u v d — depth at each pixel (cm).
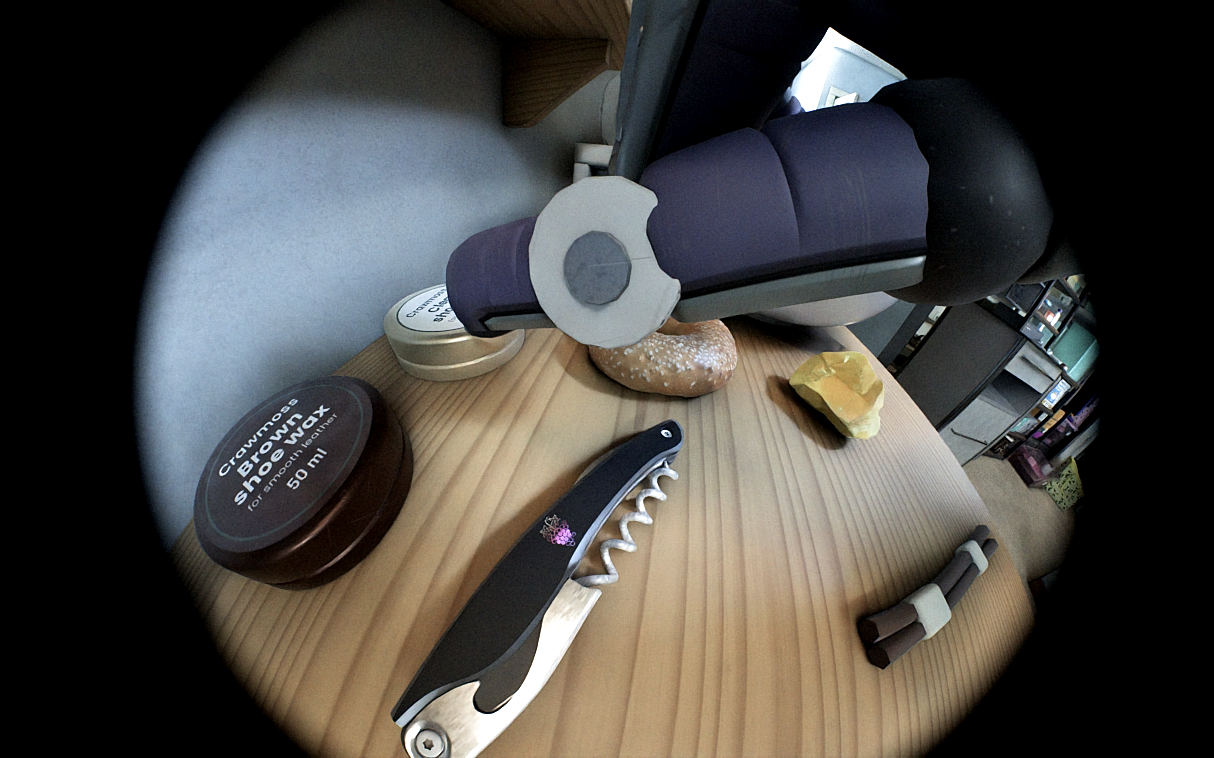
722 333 13.5
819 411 13.4
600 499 7.5
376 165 10.9
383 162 11.3
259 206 6.0
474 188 20.1
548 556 6.1
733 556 7.7
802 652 5.4
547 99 18.3
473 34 11.8
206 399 5.5
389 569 5.9
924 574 6.9
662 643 5.7
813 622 6.1
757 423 12.6
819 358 13.8
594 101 39.1
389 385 11.1
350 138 8.7
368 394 7.6
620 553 7.5
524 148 25.1
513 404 11.4
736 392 14.2
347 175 9.5
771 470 10.5
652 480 9.0
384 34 6.7
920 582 6.6
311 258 9.4
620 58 17.9
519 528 7.6
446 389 11.5
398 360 11.8
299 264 8.8
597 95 39.4
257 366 7.8
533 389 12.3
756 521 8.7
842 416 11.4
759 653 5.5
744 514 8.9
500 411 11.0
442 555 6.6
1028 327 74.5
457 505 7.8
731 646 5.7
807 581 7.1
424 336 10.4
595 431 11.0
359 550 5.6
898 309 86.3
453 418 10.3
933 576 6.7
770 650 5.6
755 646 5.7
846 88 128.1
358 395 7.4
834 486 10.1
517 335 13.6
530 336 15.6
